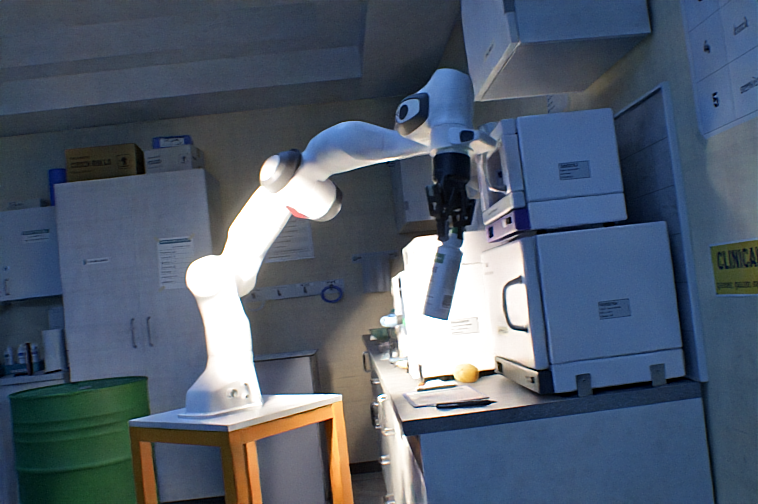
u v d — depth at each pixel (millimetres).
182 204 4278
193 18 4163
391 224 4885
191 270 1778
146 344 4218
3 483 3964
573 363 1449
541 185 1505
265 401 1931
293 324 4814
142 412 3148
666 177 1516
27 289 4494
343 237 4865
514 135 1512
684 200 1455
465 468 1410
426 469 1407
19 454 2968
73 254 4230
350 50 4437
